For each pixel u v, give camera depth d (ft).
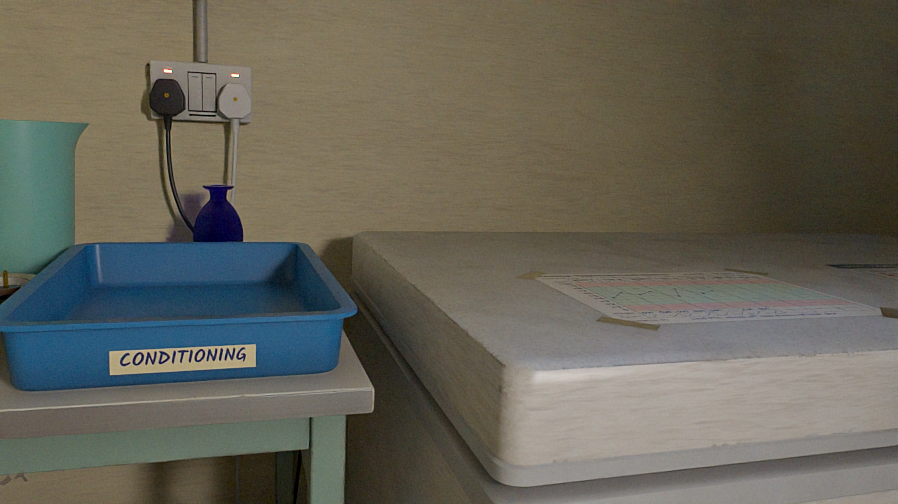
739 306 2.179
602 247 3.314
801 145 4.641
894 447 1.927
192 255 2.932
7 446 1.715
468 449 1.792
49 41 3.287
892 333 1.937
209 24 3.475
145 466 3.738
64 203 2.847
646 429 1.604
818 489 1.782
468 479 1.717
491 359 1.604
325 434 1.932
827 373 1.736
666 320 1.959
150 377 1.809
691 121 4.367
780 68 4.494
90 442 1.771
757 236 4.029
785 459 1.819
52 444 1.745
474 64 3.902
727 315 2.052
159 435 1.818
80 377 1.755
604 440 1.575
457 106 3.913
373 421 2.949
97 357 1.756
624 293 2.293
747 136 4.506
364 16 3.686
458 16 3.832
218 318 1.798
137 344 1.779
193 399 1.751
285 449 1.923
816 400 1.740
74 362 1.741
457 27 3.840
